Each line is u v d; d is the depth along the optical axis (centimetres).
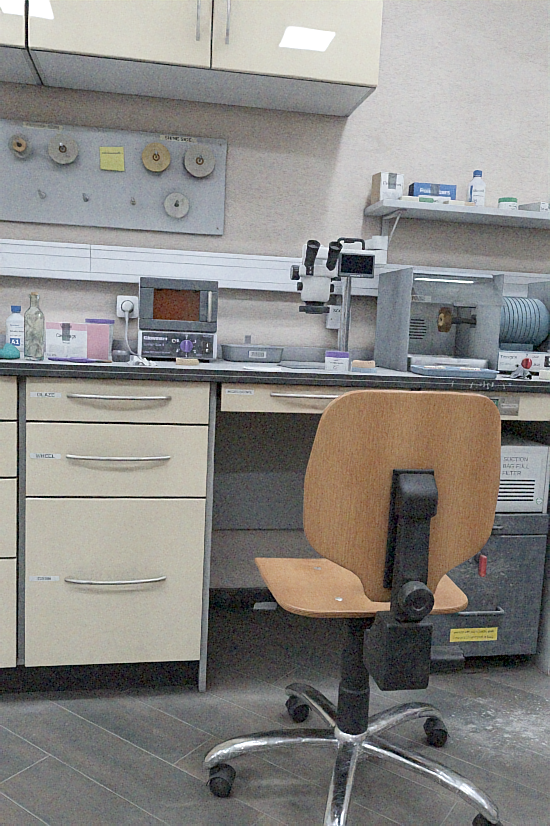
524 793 159.2
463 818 150.0
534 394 200.4
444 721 187.3
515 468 209.4
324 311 205.6
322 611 134.3
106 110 228.2
